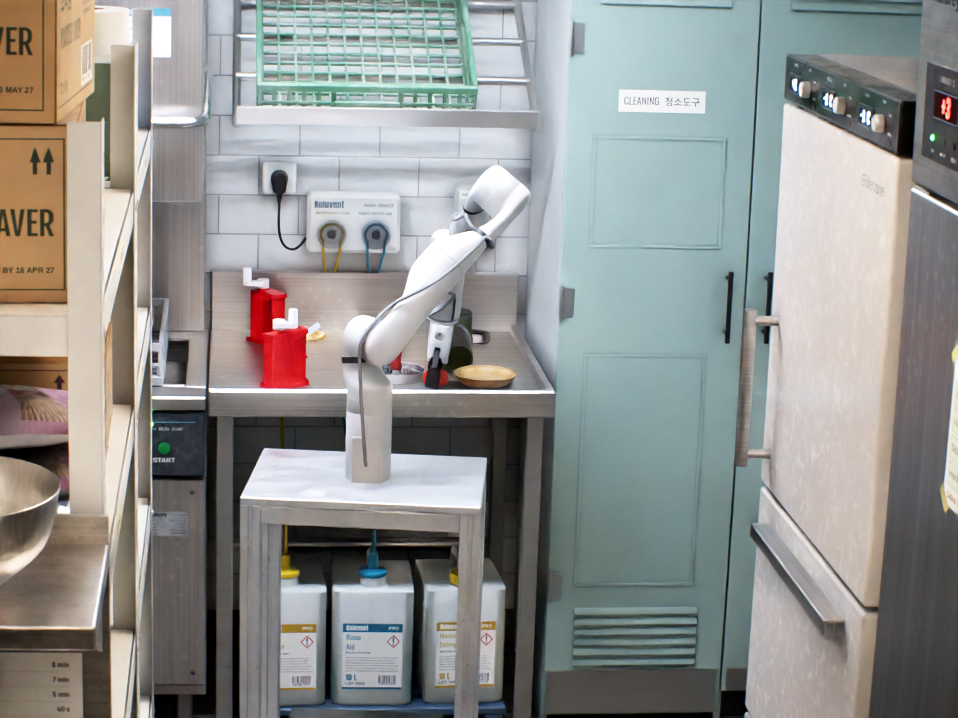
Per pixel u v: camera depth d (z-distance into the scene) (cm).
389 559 580.0
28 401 266.5
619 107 501.8
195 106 479.4
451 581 521.1
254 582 439.3
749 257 512.9
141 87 370.1
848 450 338.6
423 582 523.4
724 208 509.6
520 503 574.6
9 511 224.4
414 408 496.8
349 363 446.2
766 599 389.3
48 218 229.7
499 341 555.2
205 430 496.3
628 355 515.1
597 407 517.3
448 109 504.9
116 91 304.5
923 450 300.2
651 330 514.4
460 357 520.0
